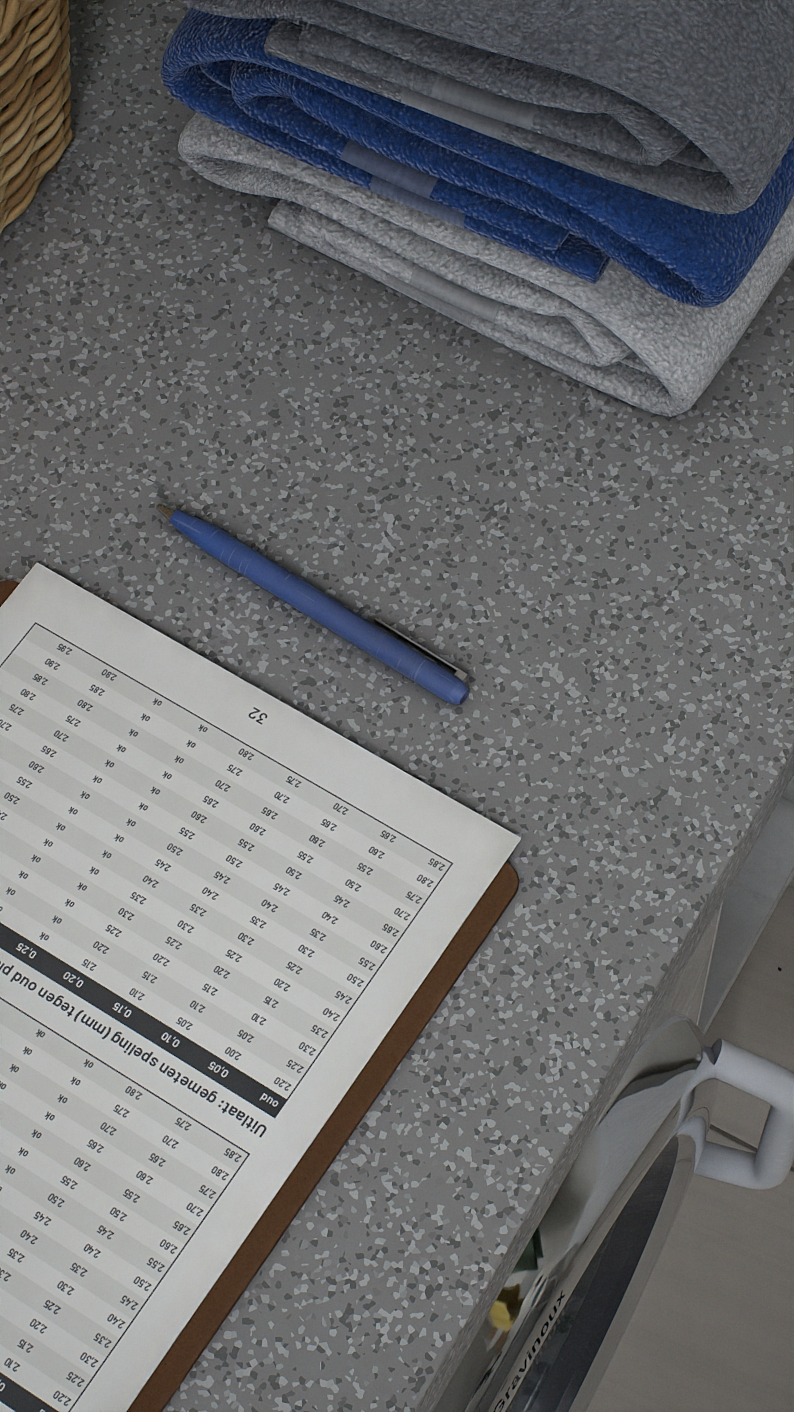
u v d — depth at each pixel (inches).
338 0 37.29
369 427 41.21
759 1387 69.94
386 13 37.00
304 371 41.72
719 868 37.66
